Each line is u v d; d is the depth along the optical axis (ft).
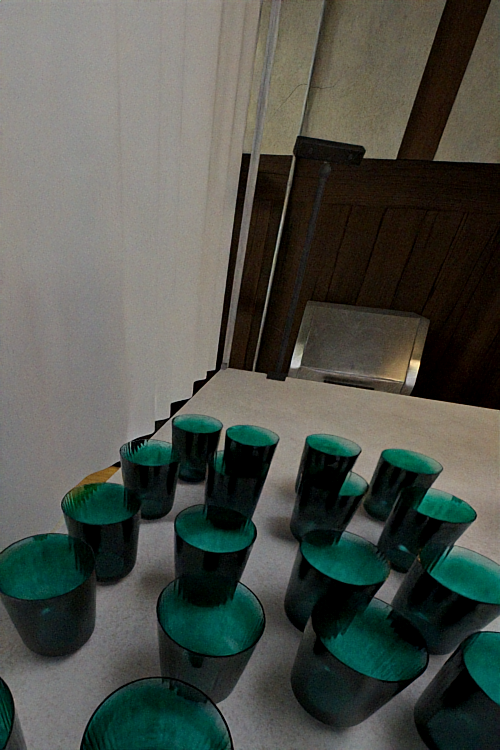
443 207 4.894
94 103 1.161
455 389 6.060
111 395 1.785
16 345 1.095
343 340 4.863
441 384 6.077
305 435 2.592
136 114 1.431
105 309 1.534
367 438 2.638
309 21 4.334
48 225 1.188
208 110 2.000
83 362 1.567
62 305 1.356
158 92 1.473
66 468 1.700
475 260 5.103
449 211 4.901
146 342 2.017
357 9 4.188
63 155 1.154
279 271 5.827
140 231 1.679
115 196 1.376
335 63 4.459
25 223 1.113
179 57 1.589
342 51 4.391
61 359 1.442
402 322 4.759
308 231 3.045
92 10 1.055
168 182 1.819
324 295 5.840
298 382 3.747
